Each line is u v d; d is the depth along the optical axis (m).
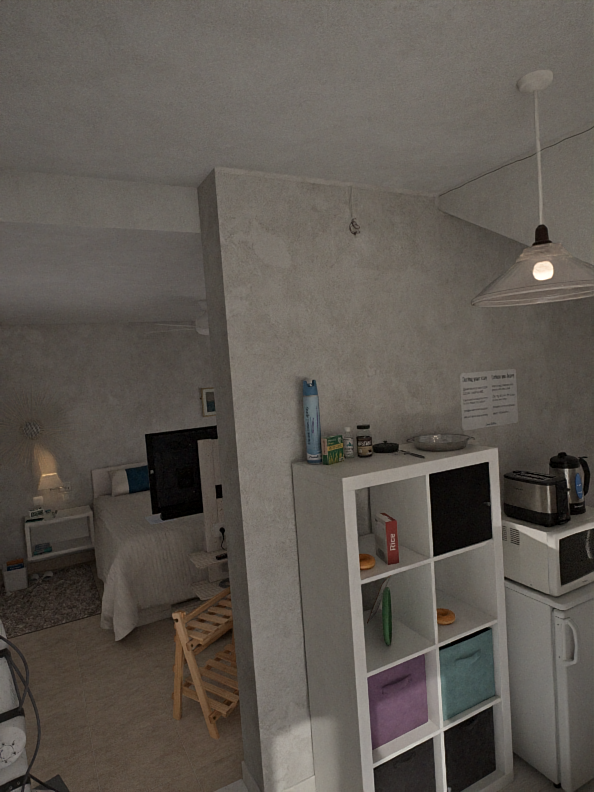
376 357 2.344
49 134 1.613
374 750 1.940
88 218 1.977
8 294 3.308
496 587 2.154
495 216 2.202
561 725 2.116
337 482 1.814
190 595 3.929
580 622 2.116
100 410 5.365
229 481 2.154
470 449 2.145
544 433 2.898
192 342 5.806
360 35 1.235
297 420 2.160
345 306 2.260
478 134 1.844
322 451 2.048
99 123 1.566
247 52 1.269
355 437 2.299
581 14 1.217
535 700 2.221
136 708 2.902
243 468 2.051
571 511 2.300
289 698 2.170
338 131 1.739
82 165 1.862
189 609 3.860
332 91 1.480
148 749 2.576
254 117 1.600
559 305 2.936
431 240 2.482
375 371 2.343
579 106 1.685
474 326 2.627
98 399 5.353
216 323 2.114
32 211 1.888
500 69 1.429
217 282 2.057
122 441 5.474
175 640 2.734
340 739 1.973
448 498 2.023
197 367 5.839
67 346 5.205
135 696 3.012
